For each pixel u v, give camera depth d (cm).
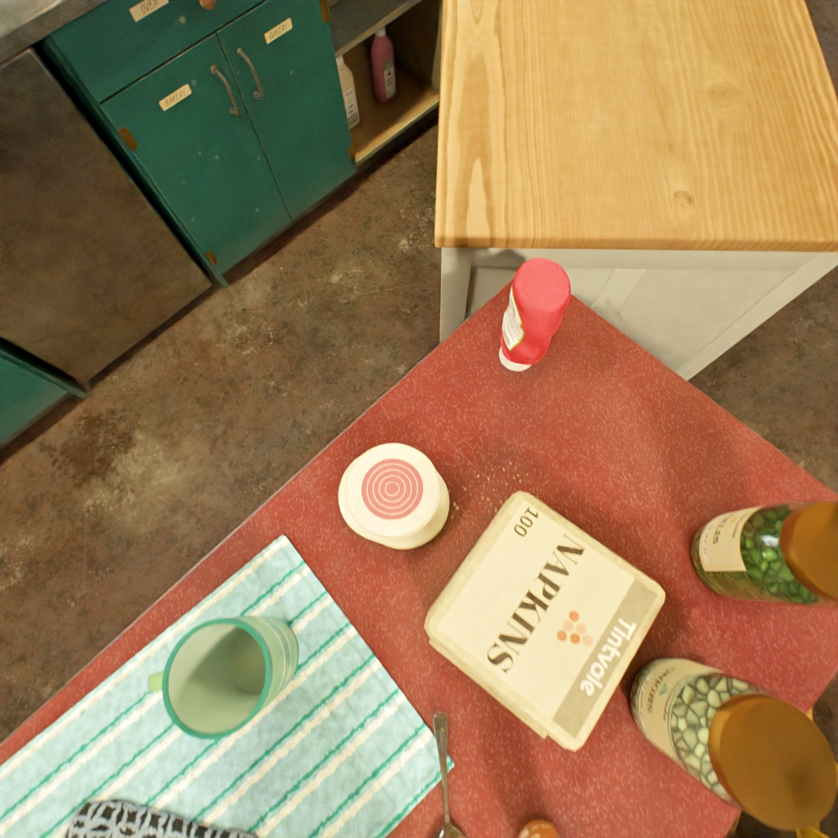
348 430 56.2
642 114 73.4
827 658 47.2
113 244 130.8
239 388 159.0
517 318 46.7
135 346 165.3
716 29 79.0
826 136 71.0
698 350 100.1
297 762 45.2
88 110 113.7
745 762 32.0
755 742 32.4
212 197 139.7
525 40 79.5
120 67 101.7
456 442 55.3
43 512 147.3
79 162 111.1
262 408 156.4
